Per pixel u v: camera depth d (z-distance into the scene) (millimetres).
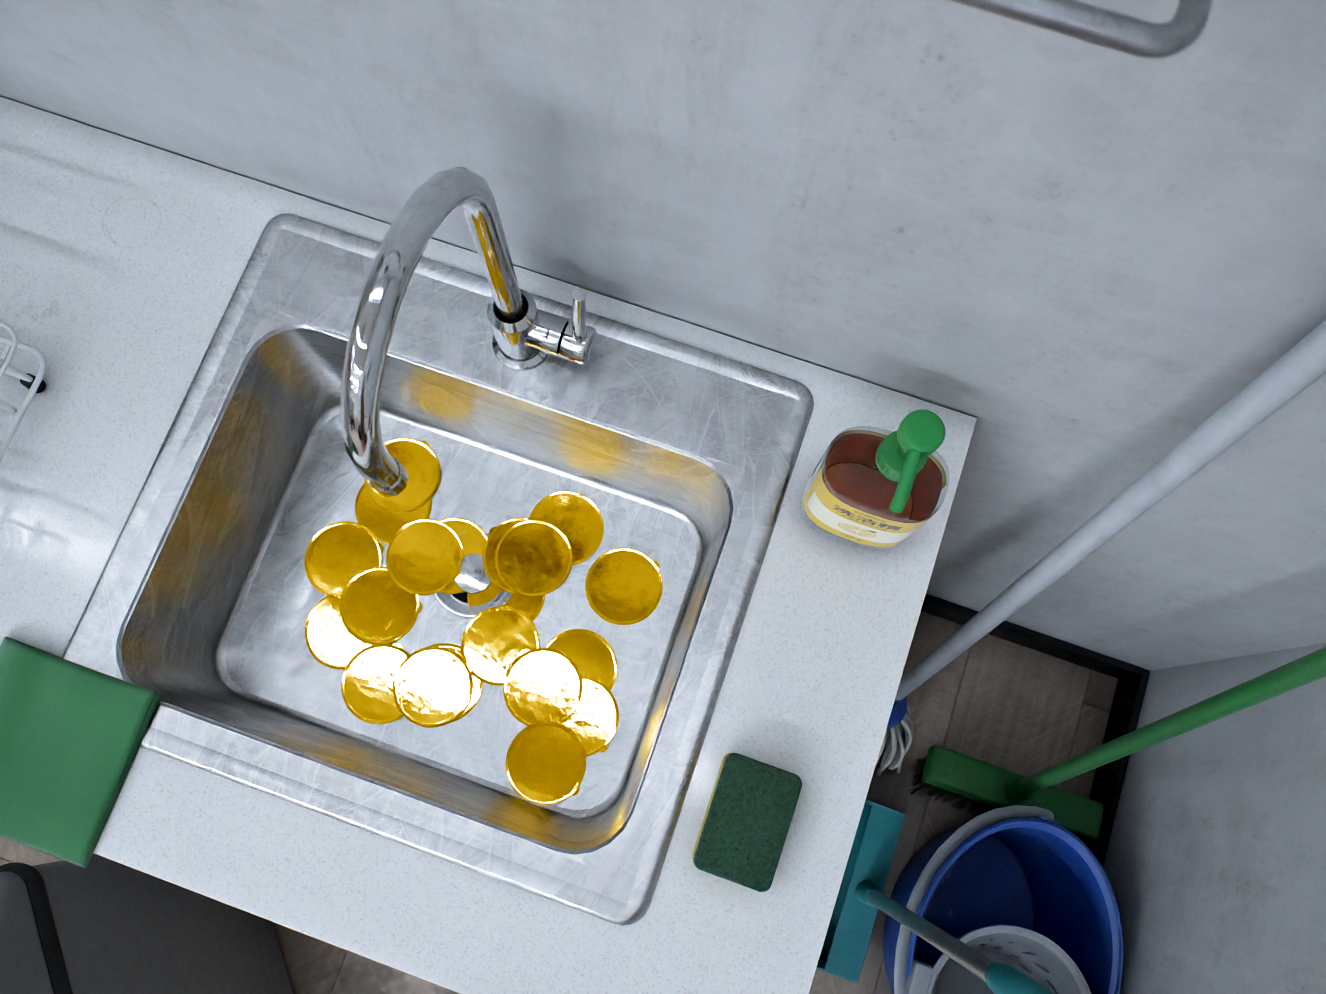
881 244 737
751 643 914
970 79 552
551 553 1100
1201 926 1291
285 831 879
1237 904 1234
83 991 1107
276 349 998
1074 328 755
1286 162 531
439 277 986
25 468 948
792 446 949
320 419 1134
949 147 611
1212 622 1311
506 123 756
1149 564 1185
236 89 850
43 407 961
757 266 832
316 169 944
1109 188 597
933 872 1449
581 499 1116
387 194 943
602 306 984
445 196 633
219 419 958
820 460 888
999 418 948
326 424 1135
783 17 556
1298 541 980
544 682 1070
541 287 988
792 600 922
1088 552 907
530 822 945
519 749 1056
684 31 594
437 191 629
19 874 1083
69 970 1098
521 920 864
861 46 557
